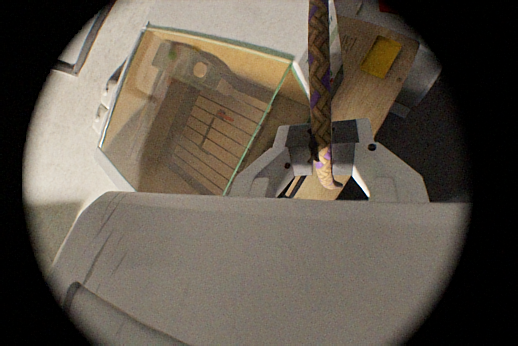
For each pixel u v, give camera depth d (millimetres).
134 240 59
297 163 84
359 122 74
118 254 57
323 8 61
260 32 264
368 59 410
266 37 260
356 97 426
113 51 463
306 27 234
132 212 68
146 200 70
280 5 250
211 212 56
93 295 53
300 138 78
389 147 1121
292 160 83
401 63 378
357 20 418
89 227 71
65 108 443
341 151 72
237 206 55
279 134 84
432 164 1008
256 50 267
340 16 437
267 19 259
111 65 480
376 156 60
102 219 71
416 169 1050
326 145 80
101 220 71
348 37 429
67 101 439
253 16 270
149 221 62
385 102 397
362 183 74
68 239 71
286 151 78
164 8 372
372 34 404
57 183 516
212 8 308
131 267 53
